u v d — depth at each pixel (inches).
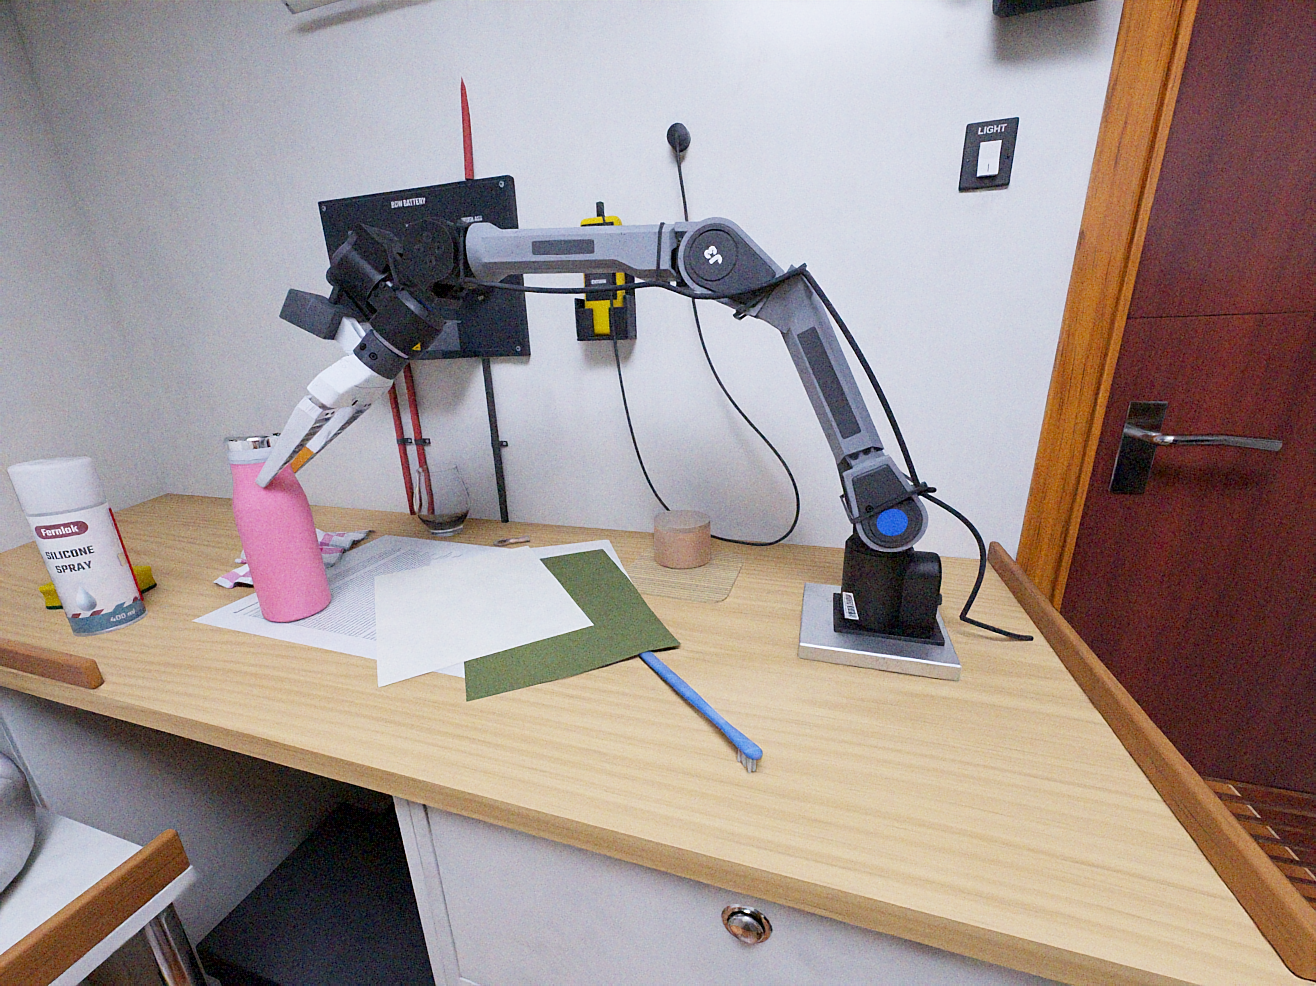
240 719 17.78
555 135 28.67
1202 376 23.57
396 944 29.37
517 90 28.57
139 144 37.22
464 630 22.73
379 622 23.72
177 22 33.50
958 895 11.52
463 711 17.83
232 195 36.13
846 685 18.54
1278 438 22.02
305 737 16.86
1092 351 24.05
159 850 19.88
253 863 35.48
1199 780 12.83
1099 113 21.96
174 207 37.94
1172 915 10.99
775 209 26.56
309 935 29.96
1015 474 26.84
